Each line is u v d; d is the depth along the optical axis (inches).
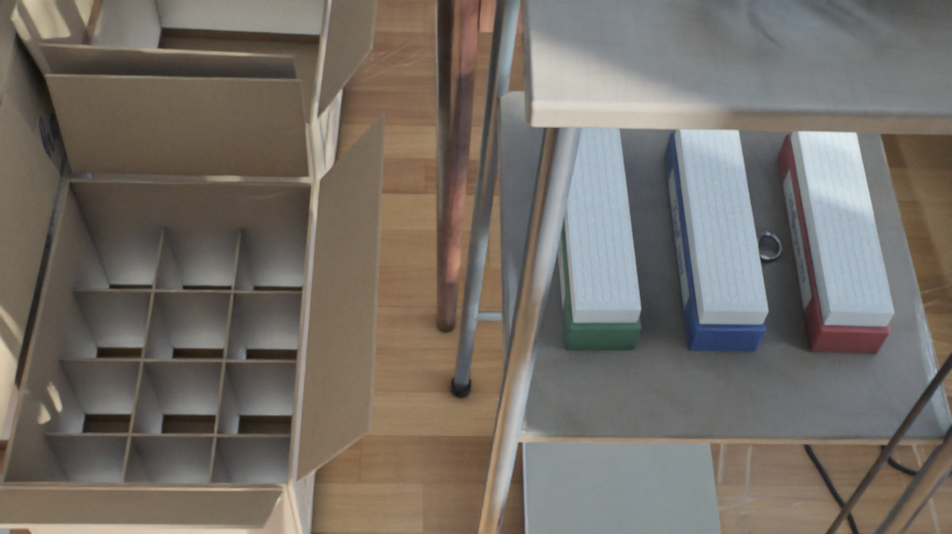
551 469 58.25
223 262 64.15
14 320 52.24
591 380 37.70
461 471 61.93
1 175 52.03
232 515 45.40
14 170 53.26
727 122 23.18
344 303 51.50
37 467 53.96
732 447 63.40
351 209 54.09
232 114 55.82
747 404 37.50
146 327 58.09
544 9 24.09
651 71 23.31
